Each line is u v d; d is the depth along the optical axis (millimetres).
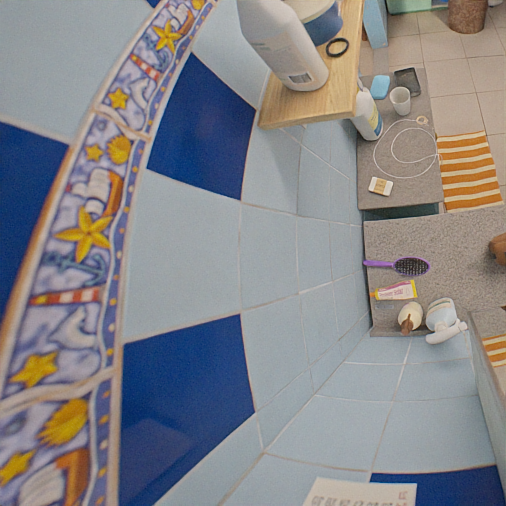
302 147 465
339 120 719
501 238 622
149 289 96
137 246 99
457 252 690
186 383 85
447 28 2301
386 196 776
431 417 201
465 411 208
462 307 611
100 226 73
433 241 708
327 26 361
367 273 666
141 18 116
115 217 87
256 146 314
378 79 961
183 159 174
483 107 1880
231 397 115
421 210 984
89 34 71
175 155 164
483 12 2047
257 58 327
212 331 141
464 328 399
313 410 198
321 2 336
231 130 260
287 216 365
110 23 86
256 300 228
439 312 502
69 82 60
